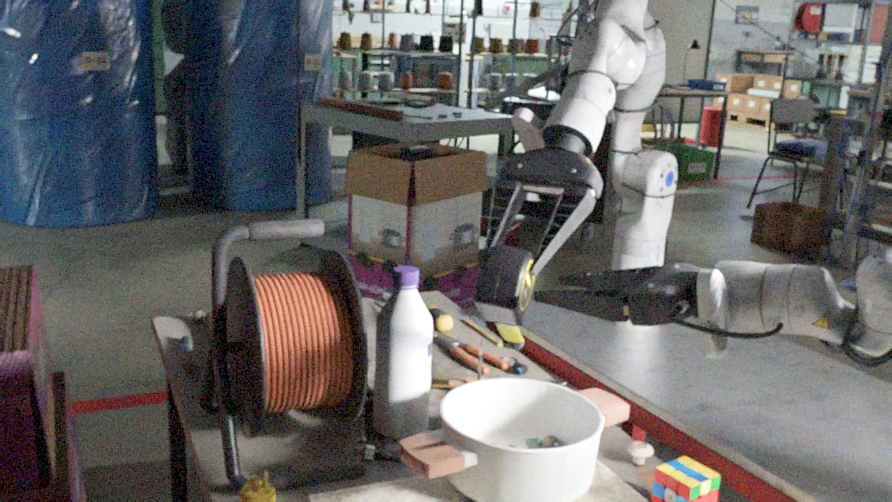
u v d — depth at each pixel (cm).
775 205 551.8
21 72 482.5
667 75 902.9
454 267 385.5
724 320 87.2
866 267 81.5
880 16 755.0
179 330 160.6
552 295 99.7
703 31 906.7
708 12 903.0
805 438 122.2
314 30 557.7
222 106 551.9
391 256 365.5
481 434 121.9
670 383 138.9
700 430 123.2
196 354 150.1
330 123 452.6
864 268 81.7
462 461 103.1
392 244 364.0
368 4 769.1
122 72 504.3
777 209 553.7
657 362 147.2
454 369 148.7
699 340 158.3
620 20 125.8
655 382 139.0
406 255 360.1
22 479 180.6
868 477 112.2
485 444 103.0
